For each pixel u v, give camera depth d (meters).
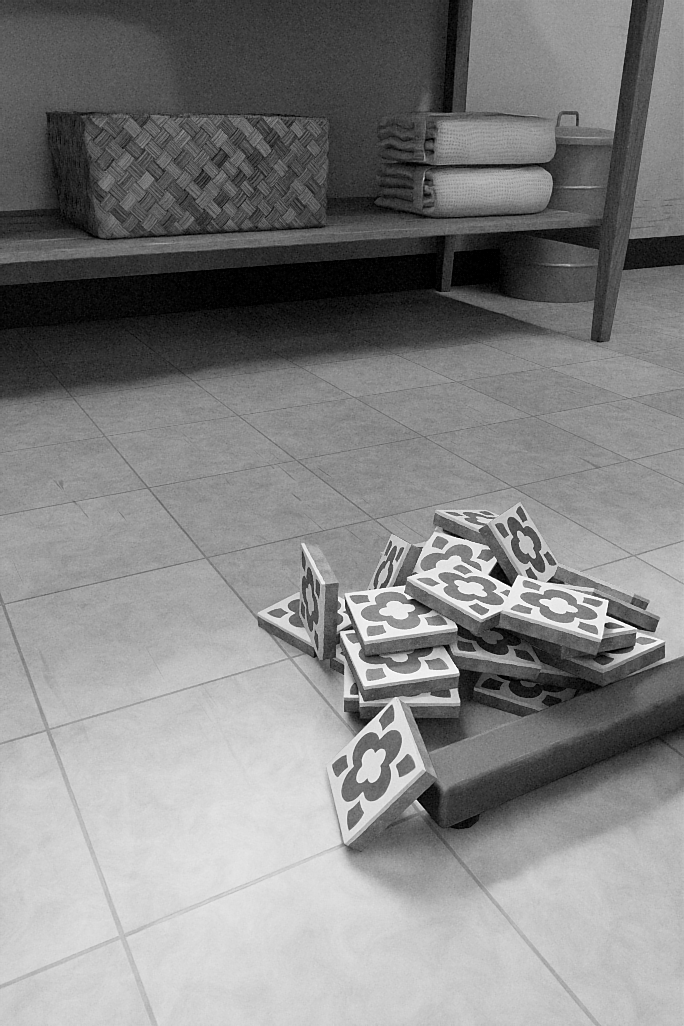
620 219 1.858
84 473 1.238
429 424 1.451
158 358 1.798
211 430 1.408
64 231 1.578
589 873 0.604
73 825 0.636
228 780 0.682
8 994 0.515
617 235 1.872
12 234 1.533
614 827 0.643
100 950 0.543
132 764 0.696
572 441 1.388
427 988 0.523
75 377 1.666
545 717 0.680
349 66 2.165
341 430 1.417
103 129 1.412
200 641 0.857
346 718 0.753
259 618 0.877
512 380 1.692
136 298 2.127
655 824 0.646
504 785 0.634
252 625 0.884
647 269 2.899
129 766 0.694
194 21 1.952
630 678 0.728
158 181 1.487
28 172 1.908
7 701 0.766
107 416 1.463
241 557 1.016
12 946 0.544
